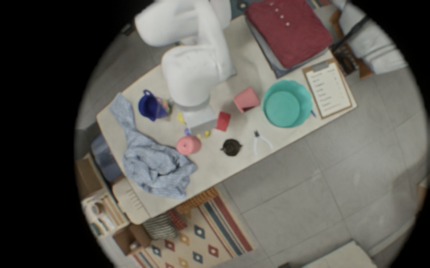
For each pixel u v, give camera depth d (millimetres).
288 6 574
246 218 1554
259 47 666
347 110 697
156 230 1423
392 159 1467
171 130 716
